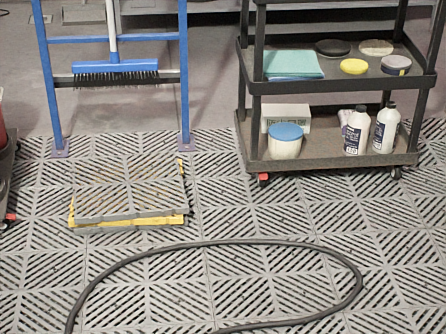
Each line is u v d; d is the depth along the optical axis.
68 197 2.810
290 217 2.719
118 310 2.318
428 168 2.997
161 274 2.498
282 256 2.538
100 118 3.306
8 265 2.530
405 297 2.378
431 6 4.447
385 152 2.872
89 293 2.381
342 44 2.841
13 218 2.608
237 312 2.315
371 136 2.989
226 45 3.962
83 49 3.904
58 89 3.530
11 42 3.968
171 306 2.336
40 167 2.977
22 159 3.025
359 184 2.899
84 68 2.762
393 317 2.310
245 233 2.684
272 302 2.355
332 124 3.066
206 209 2.756
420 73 2.694
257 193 2.890
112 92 3.510
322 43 2.848
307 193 2.850
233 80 3.624
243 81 2.948
